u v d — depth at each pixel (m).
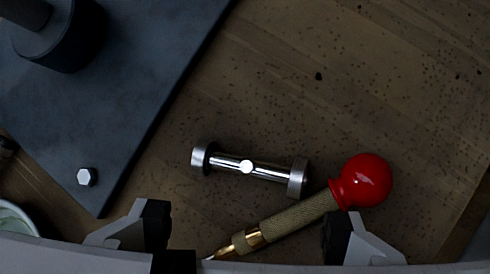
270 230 0.208
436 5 0.212
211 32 0.234
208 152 0.219
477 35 0.204
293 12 0.232
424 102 0.209
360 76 0.219
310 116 0.224
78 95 0.250
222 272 0.114
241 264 0.119
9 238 0.117
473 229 0.616
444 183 0.203
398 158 0.210
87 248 0.119
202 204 0.234
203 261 0.119
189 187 0.236
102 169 0.240
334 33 0.225
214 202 0.232
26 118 0.260
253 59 0.235
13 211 0.246
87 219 0.251
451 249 0.622
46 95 0.257
